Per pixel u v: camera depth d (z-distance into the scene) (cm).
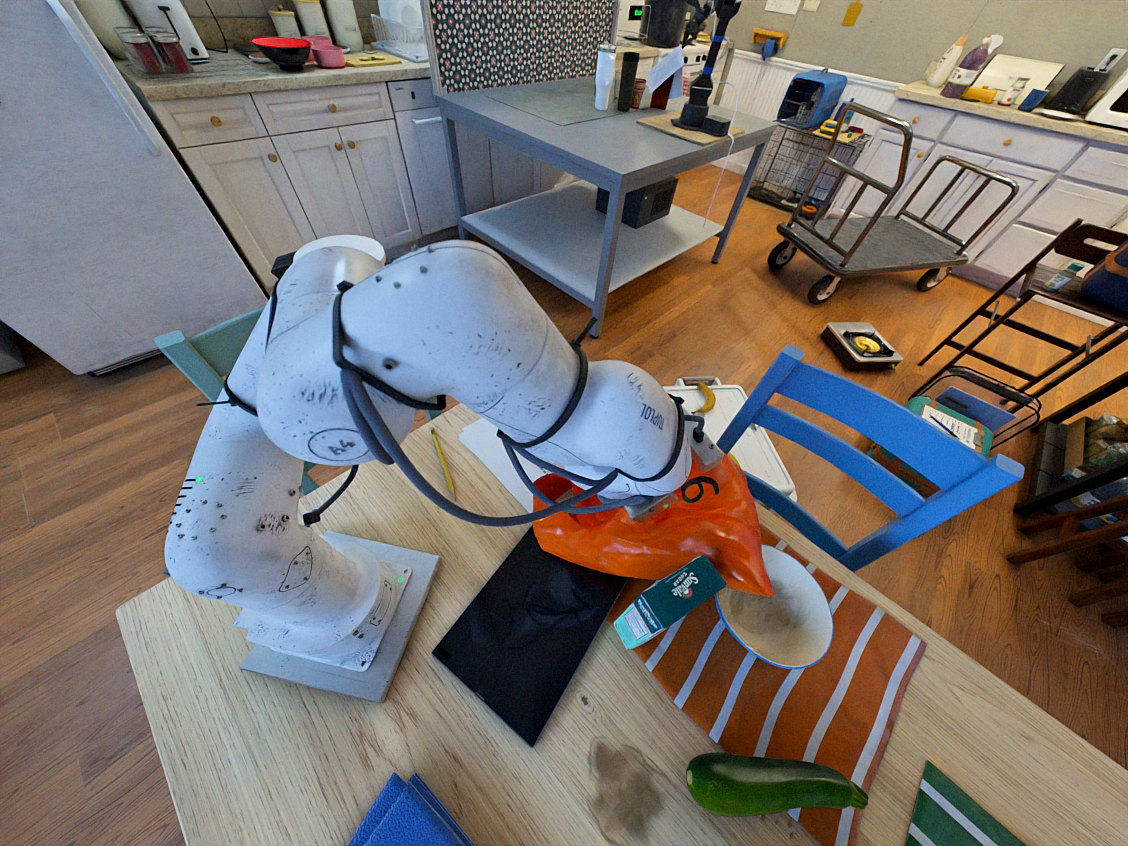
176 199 146.6
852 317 243.9
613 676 48.8
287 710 44.4
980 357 198.4
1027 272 172.2
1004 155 241.3
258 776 40.9
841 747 45.8
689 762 41.7
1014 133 234.4
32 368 168.4
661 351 208.5
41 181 123.6
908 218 286.4
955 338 237.4
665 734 45.5
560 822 40.3
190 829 38.2
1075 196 231.5
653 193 237.6
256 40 160.8
